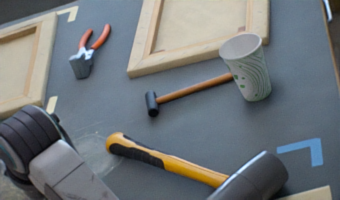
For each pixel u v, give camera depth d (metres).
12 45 2.278
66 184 1.091
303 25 1.883
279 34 1.887
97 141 1.804
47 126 1.118
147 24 2.081
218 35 1.966
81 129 1.859
